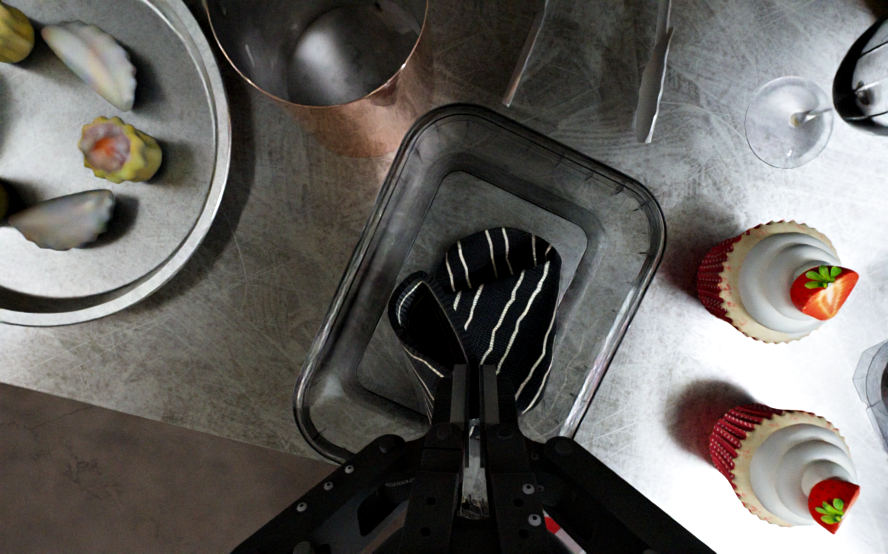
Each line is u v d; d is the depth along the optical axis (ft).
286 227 0.922
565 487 0.464
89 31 0.827
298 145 0.909
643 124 0.880
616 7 0.889
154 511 3.878
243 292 0.933
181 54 0.886
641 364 0.951
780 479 0.789
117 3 0.878
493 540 0.384
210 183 0.907
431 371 0.672
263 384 0.950
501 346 0.856
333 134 0.743
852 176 0.920
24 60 0.886
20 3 0.877
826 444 0.792
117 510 3.876
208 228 0.865
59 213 0.827
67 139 0.899
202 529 3.894
